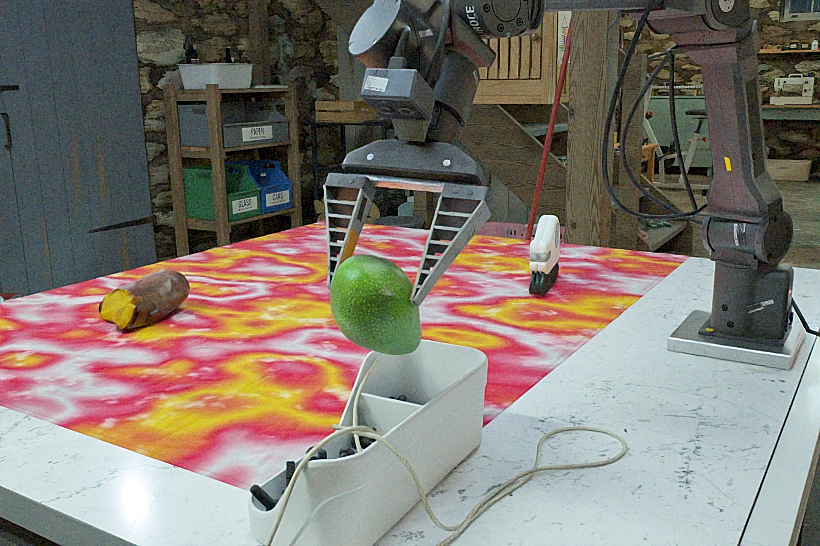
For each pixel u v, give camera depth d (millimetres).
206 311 1143
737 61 830
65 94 3973
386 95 569
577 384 853
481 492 634
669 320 1070
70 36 3962
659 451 699
